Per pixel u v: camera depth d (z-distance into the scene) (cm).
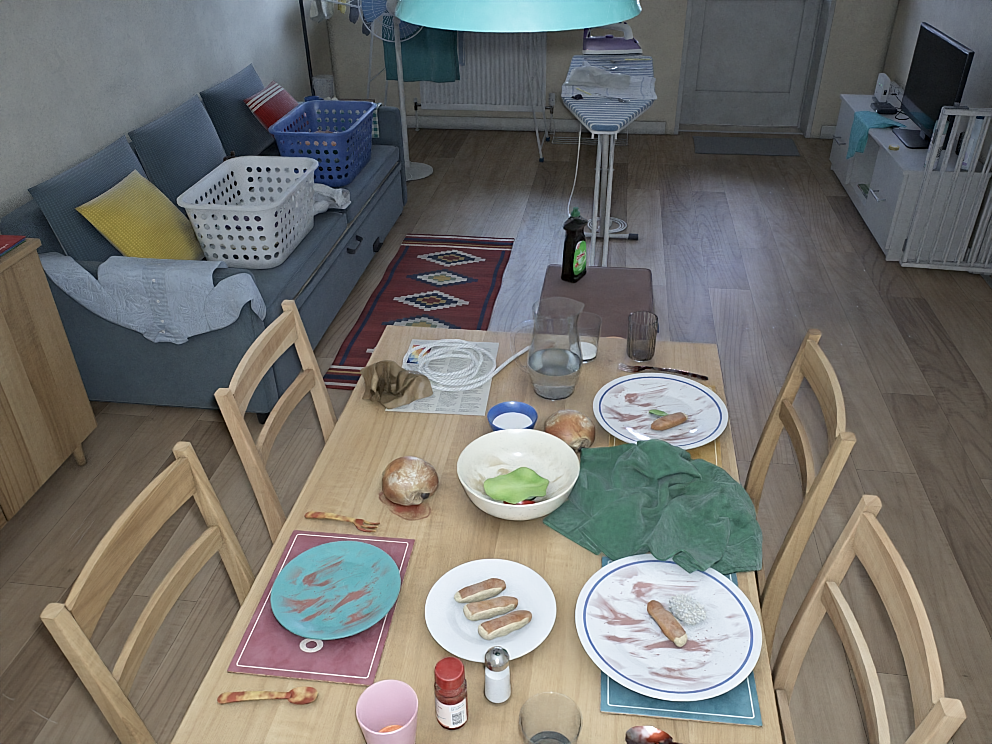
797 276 389.1
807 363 169.9
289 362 301.0
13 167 283.7
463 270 398.6
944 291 373.9
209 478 269.5
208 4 409.4
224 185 323.5
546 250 418.4
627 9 95.3
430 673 116.0
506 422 163.1
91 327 278.1
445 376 179.9
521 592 127.1
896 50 516.8
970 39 407.9
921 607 109.8
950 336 339.8
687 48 575.3
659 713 109.6
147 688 201.9
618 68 366.6
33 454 242.7
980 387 307.8
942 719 95.3
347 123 407.9
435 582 130.4
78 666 113.9
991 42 384.5
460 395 174.9
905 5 505.6
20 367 235.0
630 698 111.6
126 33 343.3
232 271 263.5
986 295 370.0
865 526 125.0
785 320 353.3
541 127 592.8
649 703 110.9
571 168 525.0
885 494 258.0
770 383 312.1
